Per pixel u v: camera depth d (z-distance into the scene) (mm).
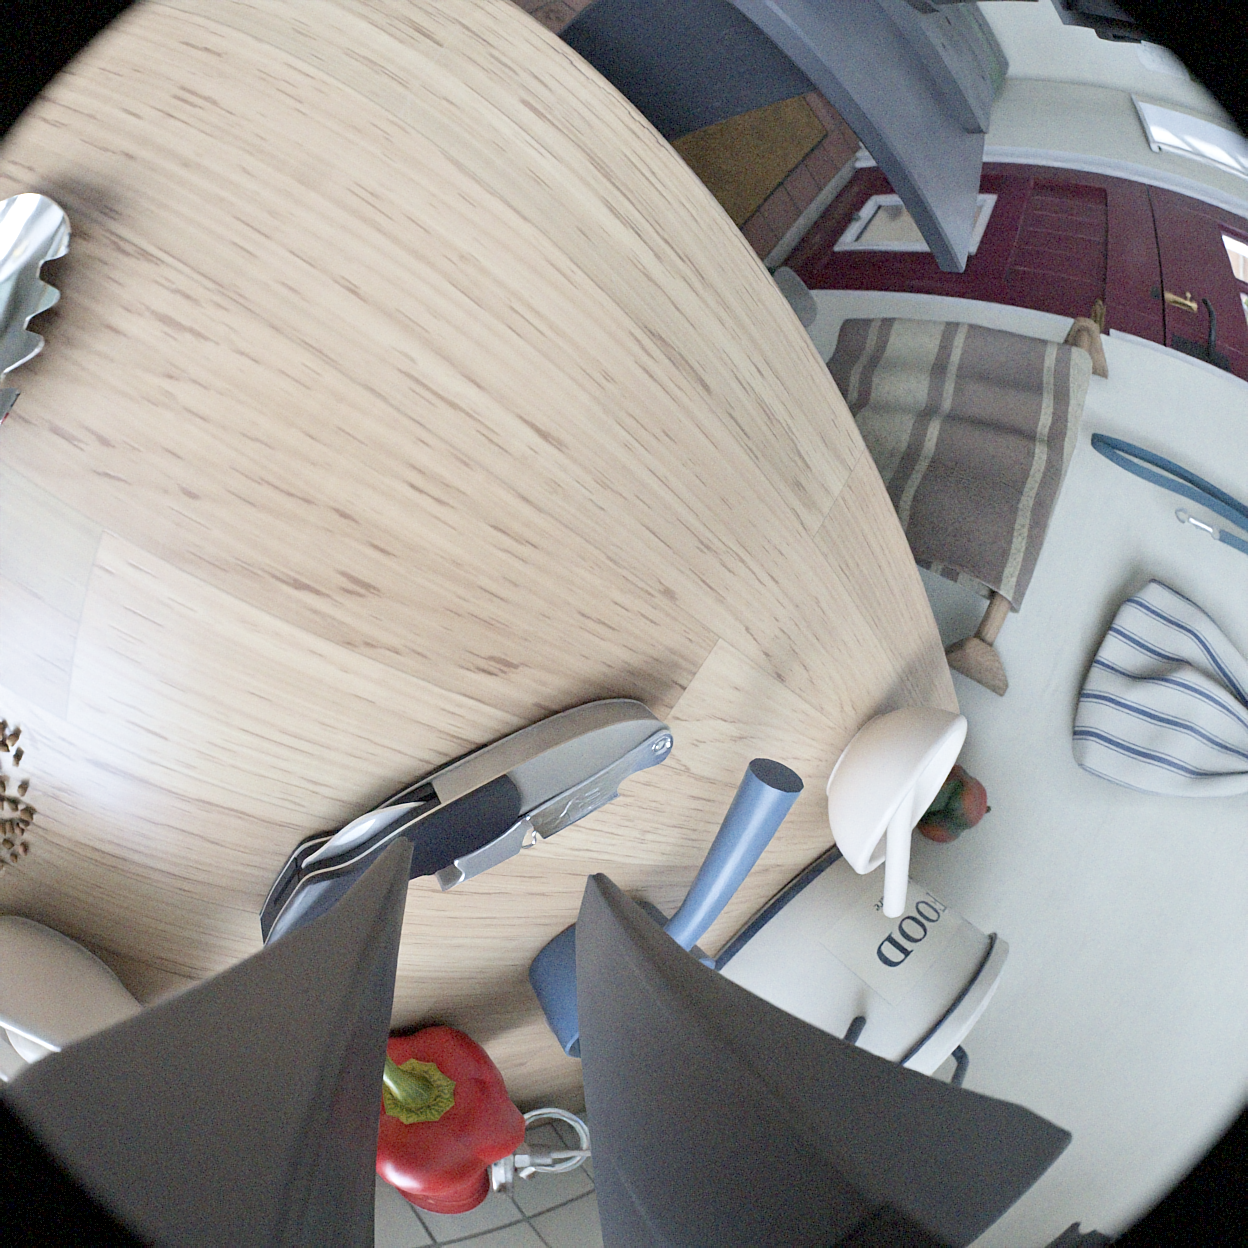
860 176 1060
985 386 484
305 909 85
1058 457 406
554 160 66
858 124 94
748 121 851
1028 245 627
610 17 107
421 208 60
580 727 116
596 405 95
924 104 93
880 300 787
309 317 59
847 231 1007
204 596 66
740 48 112
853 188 1055
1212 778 208
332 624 83
